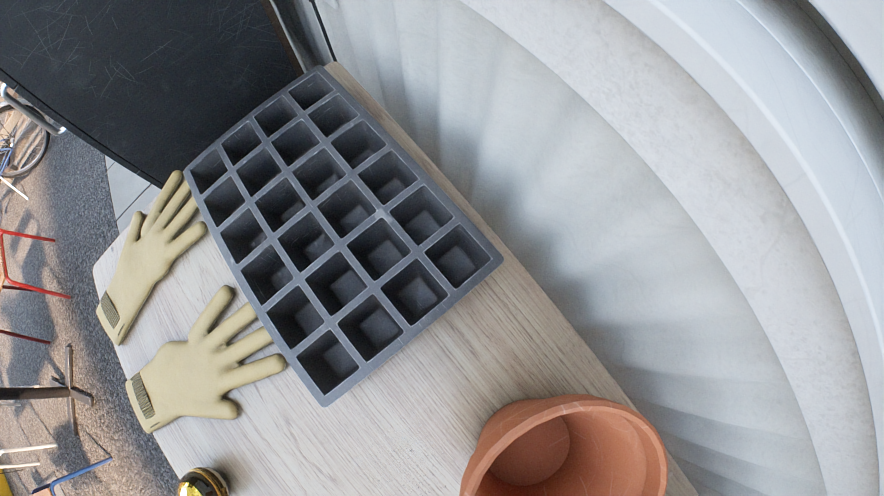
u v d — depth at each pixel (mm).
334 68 429
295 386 325
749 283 127
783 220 94
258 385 324
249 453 303
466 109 355
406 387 327
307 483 297
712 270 184
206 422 310
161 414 295
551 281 442
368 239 337
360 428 315
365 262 340
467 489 180
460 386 327
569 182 269
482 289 353
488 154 355
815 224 64
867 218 55
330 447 309
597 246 286
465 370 332
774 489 187
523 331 341
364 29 424
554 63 161
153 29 330
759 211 104
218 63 474
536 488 284
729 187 113
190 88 469
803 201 65
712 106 99
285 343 289
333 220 354
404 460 307
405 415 320
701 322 229
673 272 230
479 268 325
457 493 297
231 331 327
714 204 126
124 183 1273
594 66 140
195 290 350
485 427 294
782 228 96
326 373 314
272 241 314
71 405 941
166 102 450
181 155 567
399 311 304
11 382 936
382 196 377
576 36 135
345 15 404
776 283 110
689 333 254
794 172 64
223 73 499
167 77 415
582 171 247
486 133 330
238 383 312
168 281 352
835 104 71
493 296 351
